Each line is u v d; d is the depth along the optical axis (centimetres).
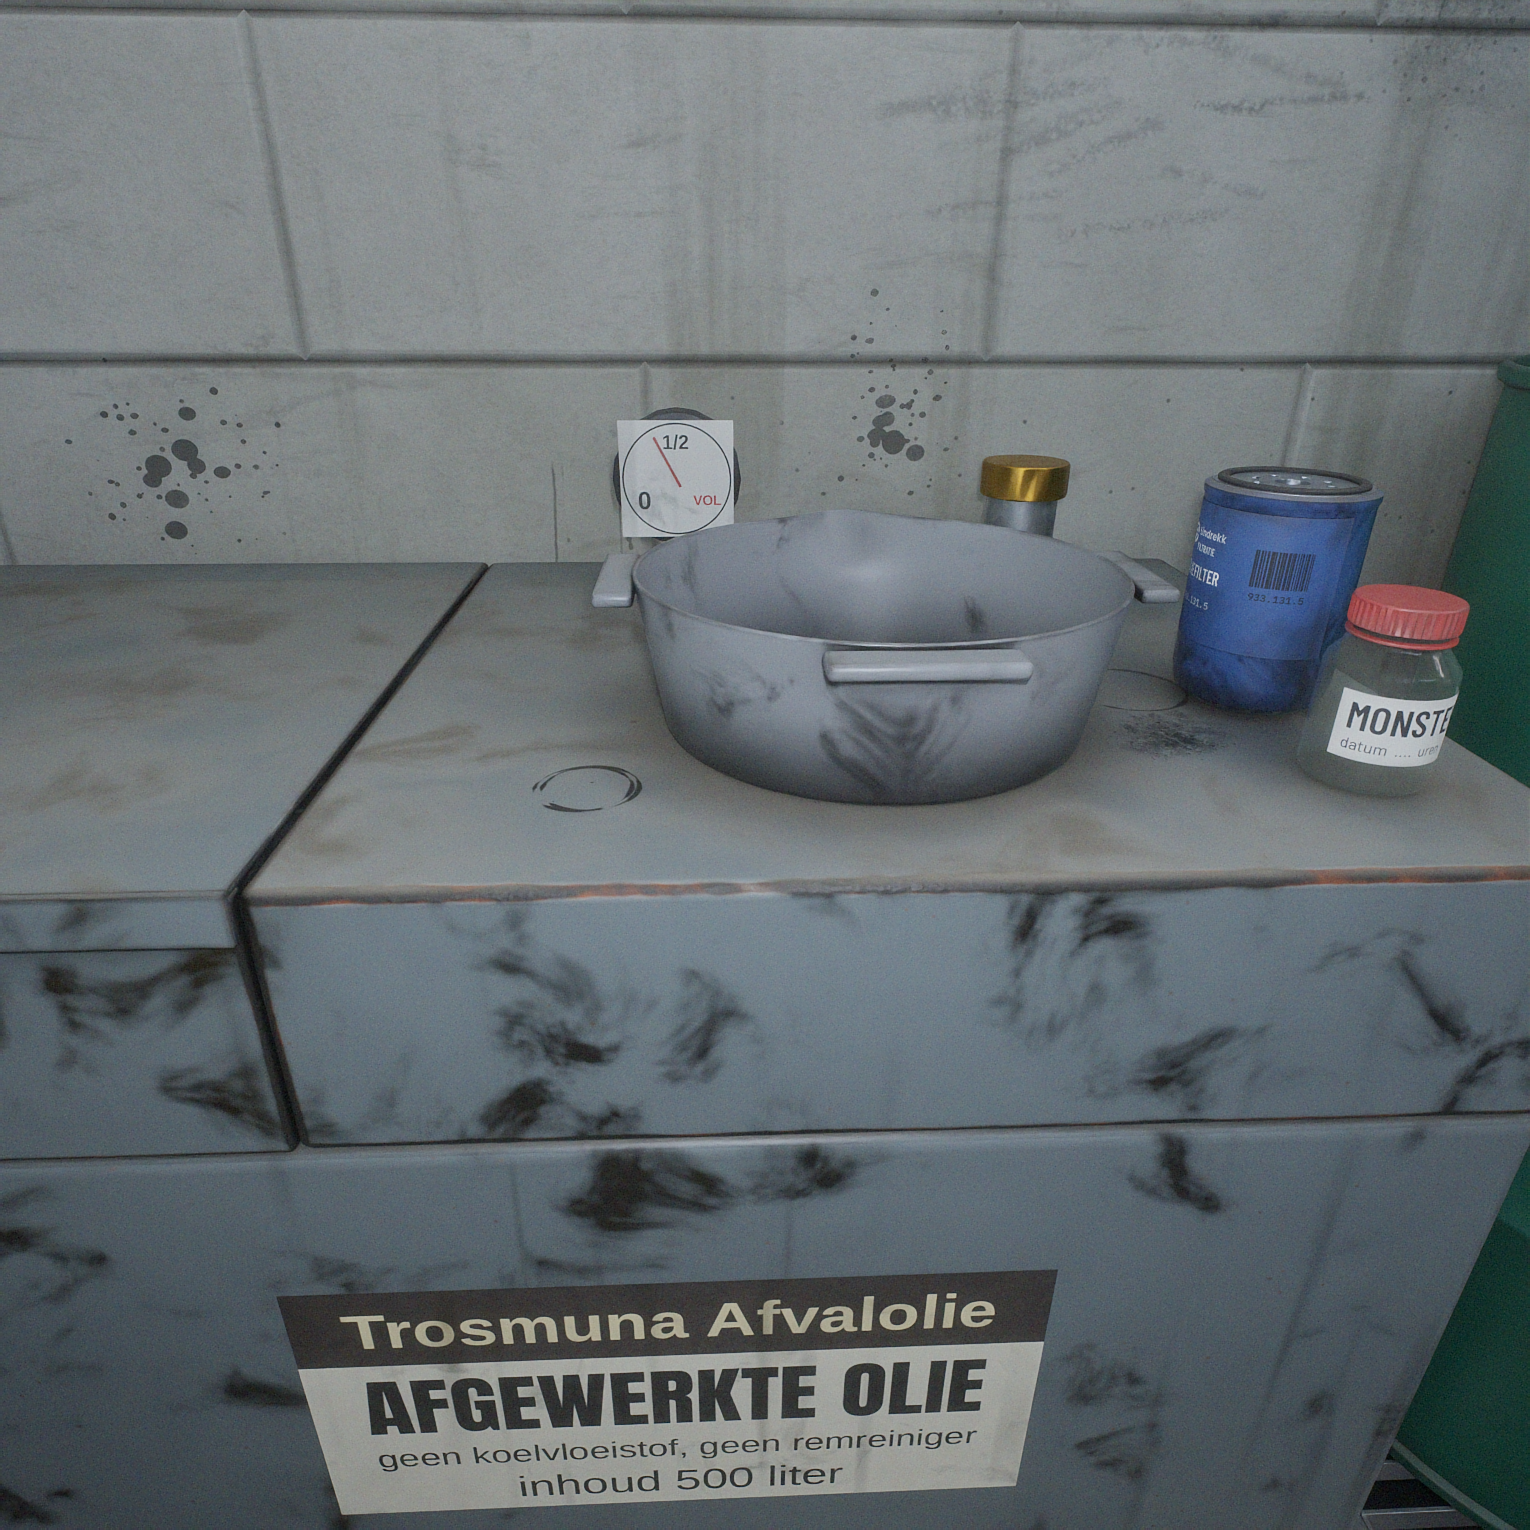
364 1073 47.5
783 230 85.5
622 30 79.0
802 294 87.7
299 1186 50.4
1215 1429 62.6
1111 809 50.3
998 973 46.5
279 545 95.1
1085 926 45.5
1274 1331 58.6
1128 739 58.0
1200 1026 48.4
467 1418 58.9
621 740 57.6
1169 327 90.1
